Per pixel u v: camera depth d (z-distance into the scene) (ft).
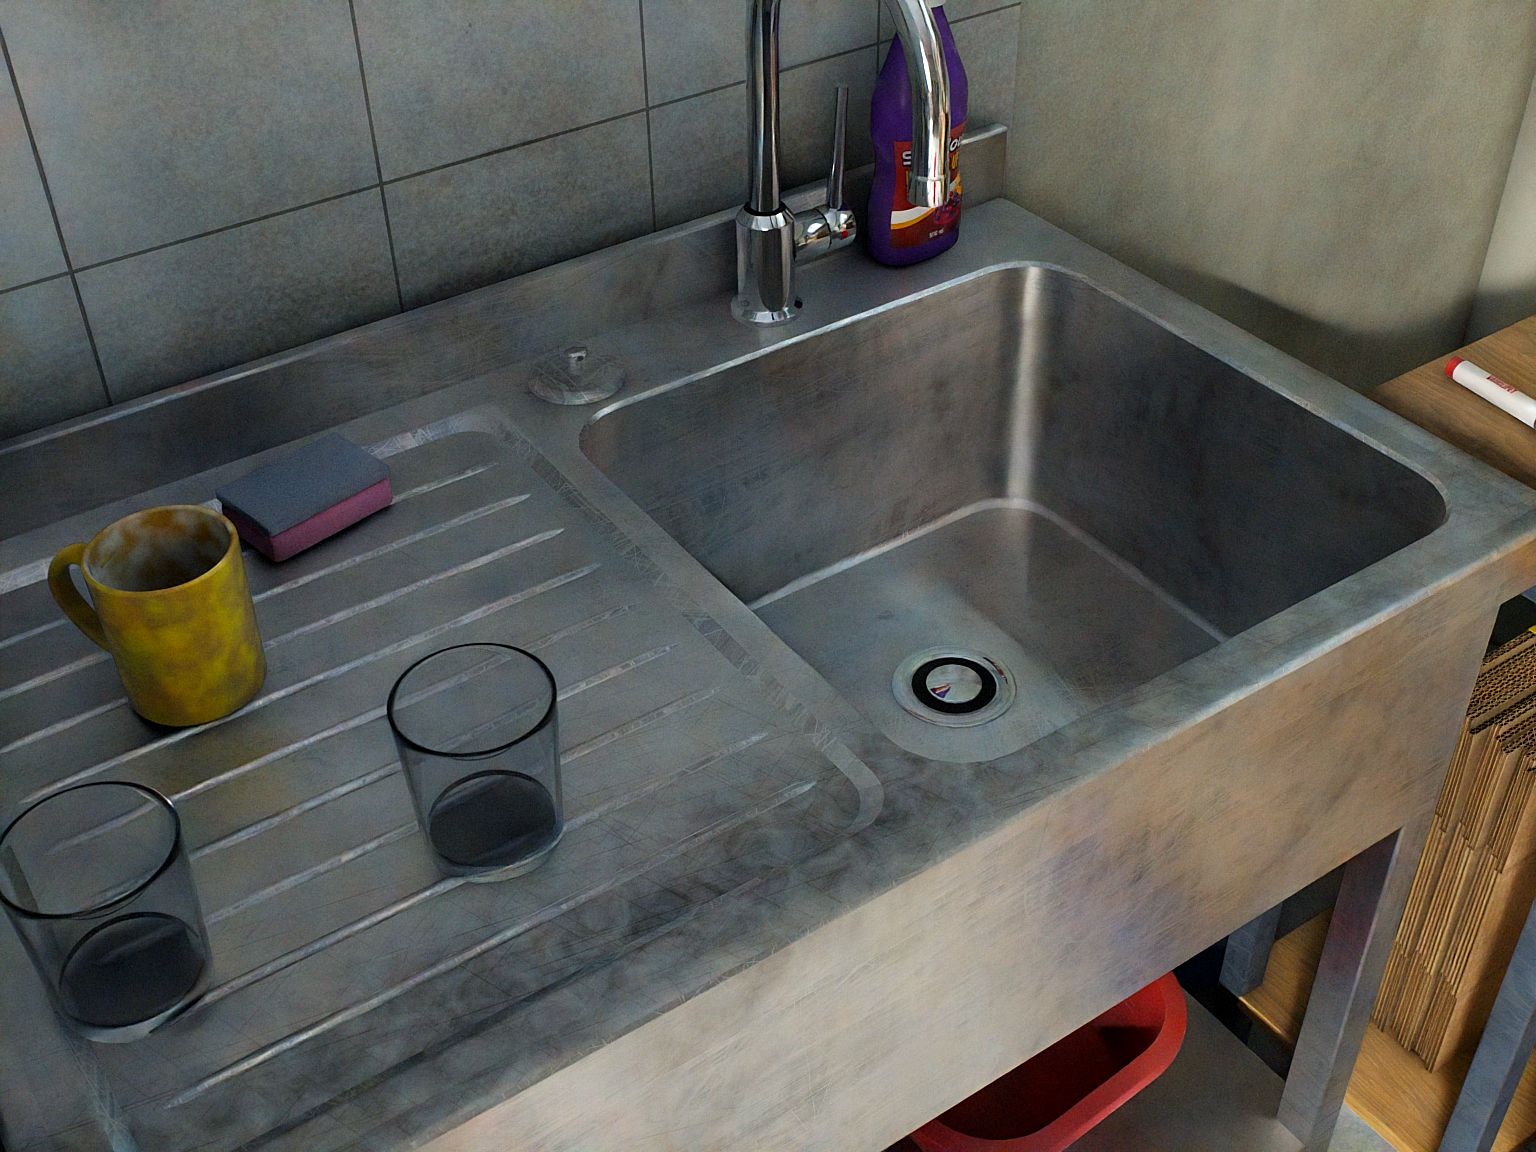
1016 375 4.518
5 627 3.326
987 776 2.923
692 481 4.096
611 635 3.267
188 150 3.389
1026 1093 4.918
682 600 3.327
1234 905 3.554
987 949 3.059
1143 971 3.470
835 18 4.108
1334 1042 4.503
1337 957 4.366
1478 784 4.604
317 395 3.746
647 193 4.061
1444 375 4.327
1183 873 3.345
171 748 3.051
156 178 3.382
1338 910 4.296
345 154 3.580
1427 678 3.517
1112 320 4.238
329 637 3.281
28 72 3.148
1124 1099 4.560
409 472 3.708
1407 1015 5.156
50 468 3.483
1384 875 4.107
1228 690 3.070
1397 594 3.271
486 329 3.906
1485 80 5.787
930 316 4.283
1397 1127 5.015
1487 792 4.535
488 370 3.967
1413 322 6.313
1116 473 4.406
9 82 3.138
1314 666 3.166
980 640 4.274
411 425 3.814
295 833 2.883
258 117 3.435
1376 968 4.362
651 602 3.343
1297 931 5.591
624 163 3.982
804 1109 2.984
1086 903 3.181
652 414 3.933
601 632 3.275
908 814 2.858
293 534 3.435
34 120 3.197
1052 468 4.612
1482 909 4.707
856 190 4.318
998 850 2.865
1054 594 4.409
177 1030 2.573
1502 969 5.019
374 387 3.817
